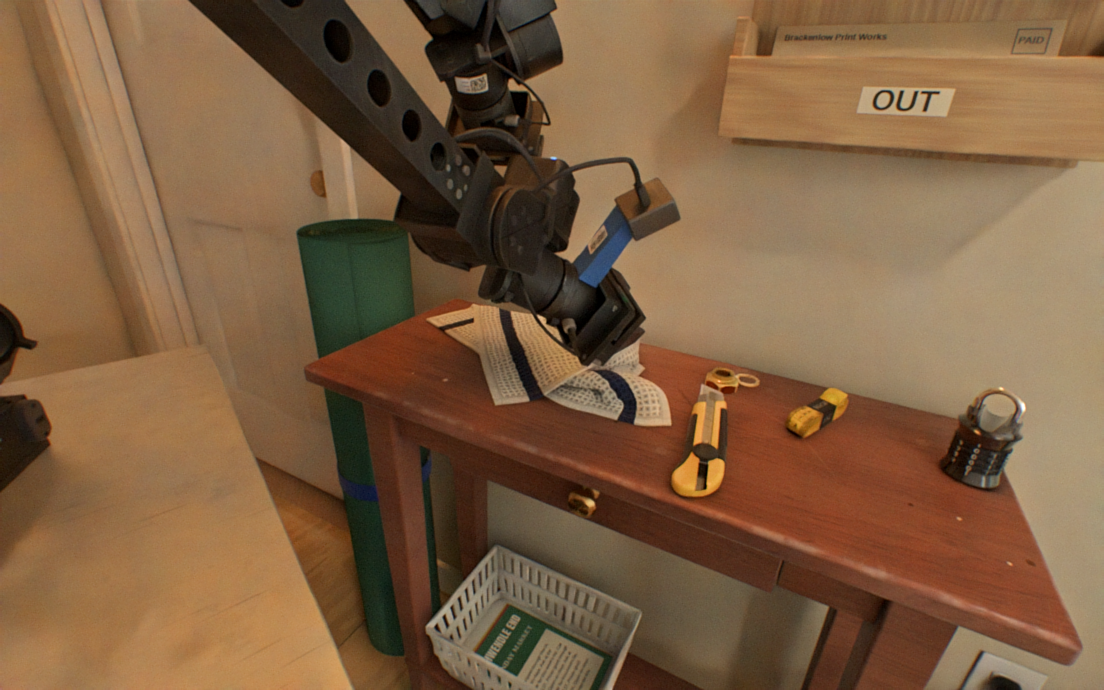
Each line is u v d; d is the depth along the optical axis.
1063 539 0.603
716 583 0.866
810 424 0.536
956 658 0.717
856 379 0.645
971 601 0.363
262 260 1.271
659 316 0.739
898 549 0.404
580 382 0.585
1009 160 0.497
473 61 0.448
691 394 0.614
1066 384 0.549
